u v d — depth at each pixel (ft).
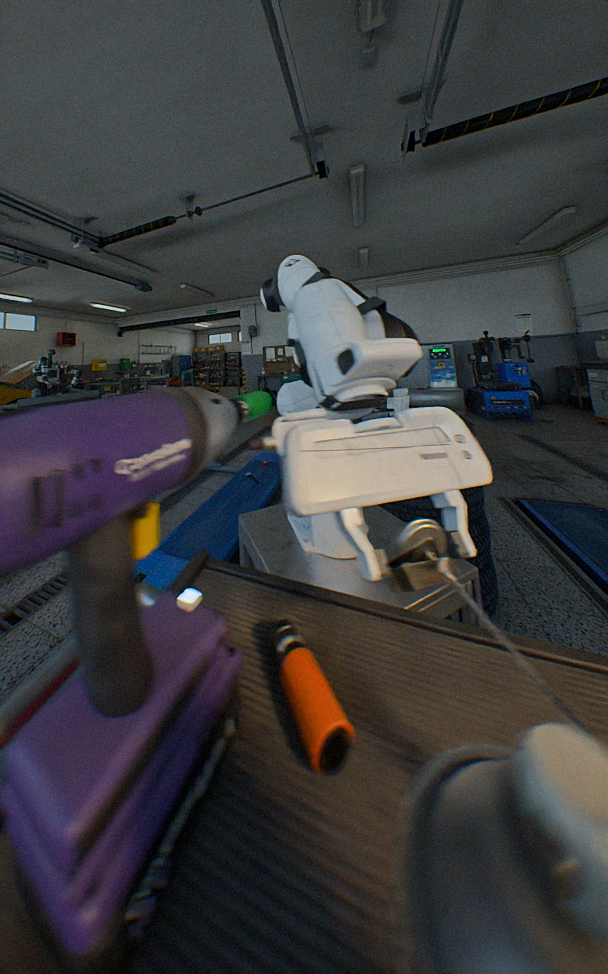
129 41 5.356
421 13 5.131
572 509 6.150
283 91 6.585
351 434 0.813
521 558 4.934
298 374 22.778
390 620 0.871
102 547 0.458
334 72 6.189
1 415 0.406
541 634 3.565
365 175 9.869
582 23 5.335
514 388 14.334
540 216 13.575
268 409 1.095
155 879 0.402
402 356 0.763
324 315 1.041
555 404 17.618
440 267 21.129
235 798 0.515
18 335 24.566
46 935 0.350
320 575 1.696
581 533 5.335
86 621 0.452
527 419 14.089
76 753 0.412
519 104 6.558
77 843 0.334
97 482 0.411
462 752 0.228
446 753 0.229
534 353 18.371
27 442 0.373
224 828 0.478
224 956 0.358
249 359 26.925
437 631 0.822
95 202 10.574
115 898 0.349
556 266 18.327
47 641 3.871
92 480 0.406
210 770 0.529
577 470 8.225
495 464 9.104
